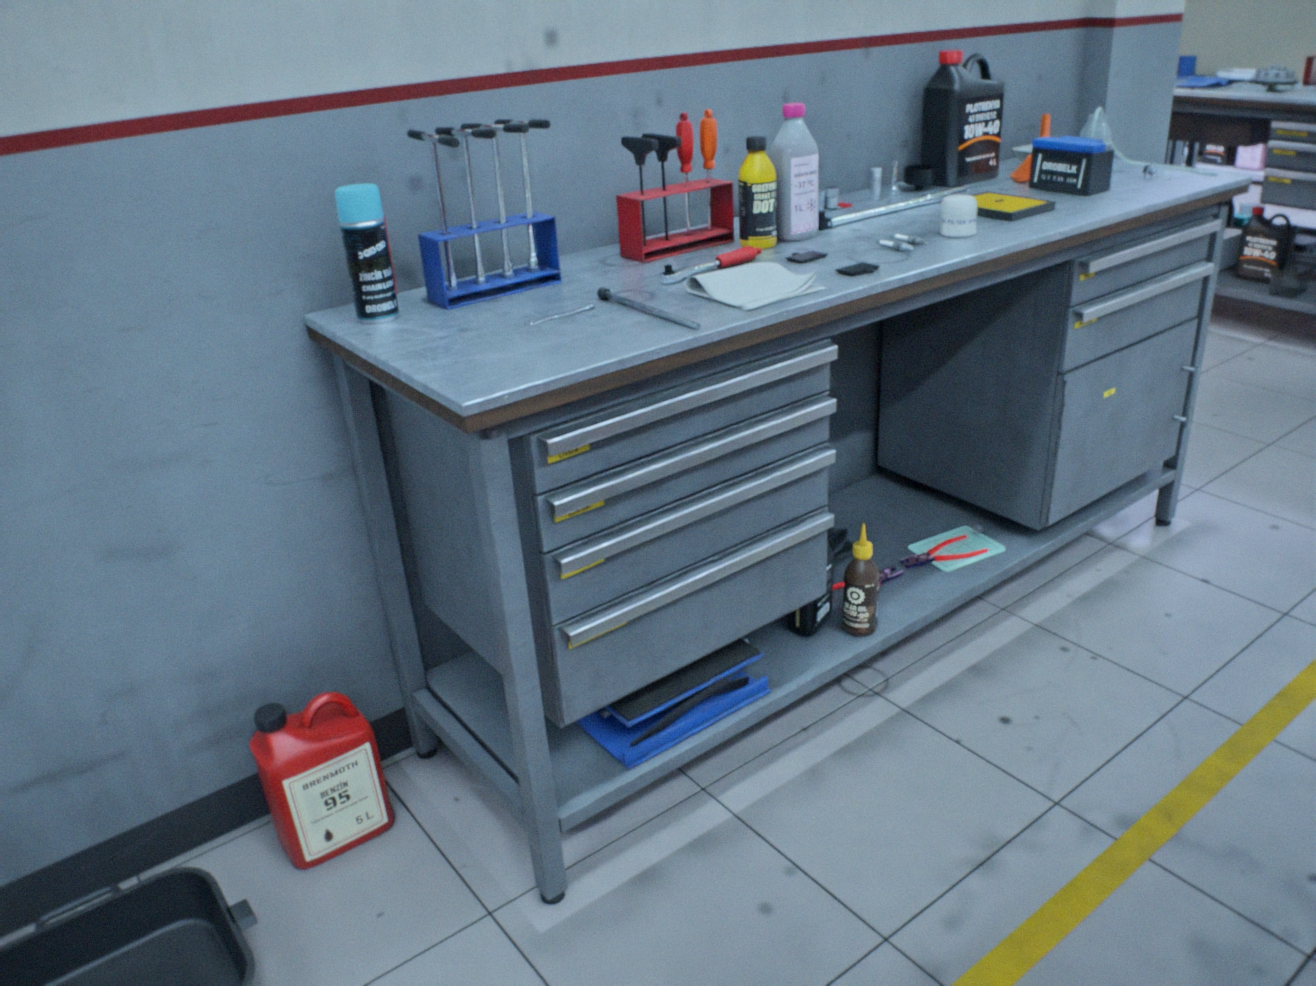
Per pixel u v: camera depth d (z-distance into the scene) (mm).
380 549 1807
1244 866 1668
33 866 1653
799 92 2125
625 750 1755
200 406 1590
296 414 1691
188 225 1494
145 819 1752
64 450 1488
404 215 1694
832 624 2073
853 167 2291
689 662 1712
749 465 1628
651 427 1477
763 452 1638
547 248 1722
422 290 1729
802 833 1798
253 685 1800
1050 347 2119
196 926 1665
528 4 1704
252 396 1636
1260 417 3293
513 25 1701
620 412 1420
